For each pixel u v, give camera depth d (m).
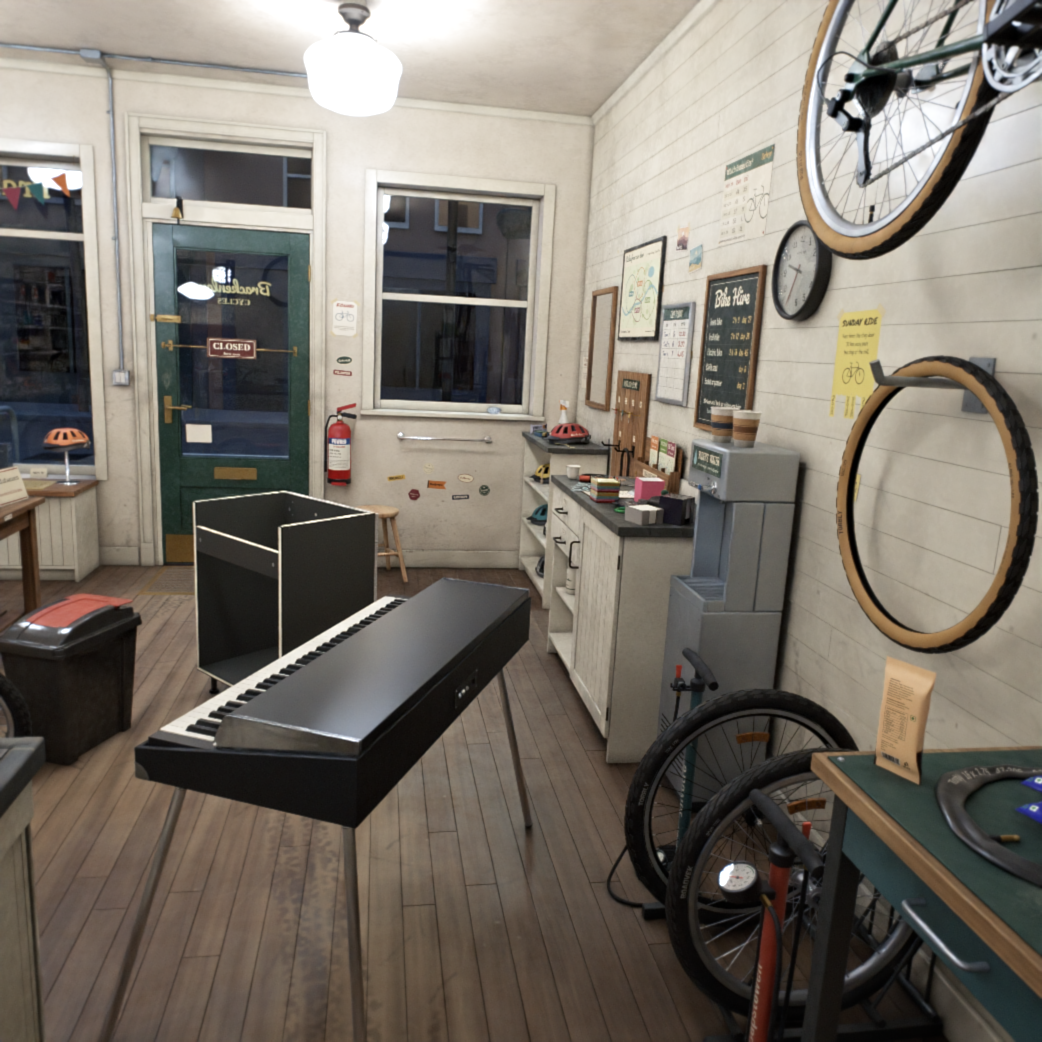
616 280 4.749
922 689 1.218
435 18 3.816
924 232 2.060
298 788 1.536
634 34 3.884
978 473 1.859
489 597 2.406
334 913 2.226
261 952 2.066
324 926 2.169
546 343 5.516
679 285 3.744
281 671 1.974
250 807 2.697
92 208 4.936
